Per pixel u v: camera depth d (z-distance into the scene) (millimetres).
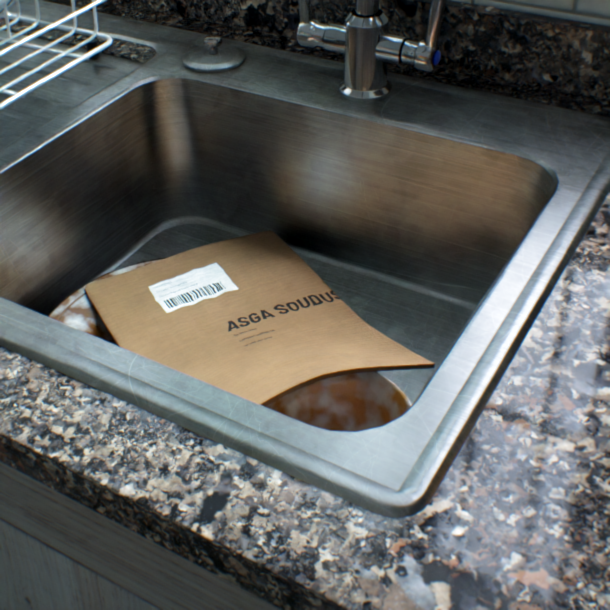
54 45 1098
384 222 943
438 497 525
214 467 551
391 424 569
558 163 813
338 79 972
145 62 1043
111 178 983
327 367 747
